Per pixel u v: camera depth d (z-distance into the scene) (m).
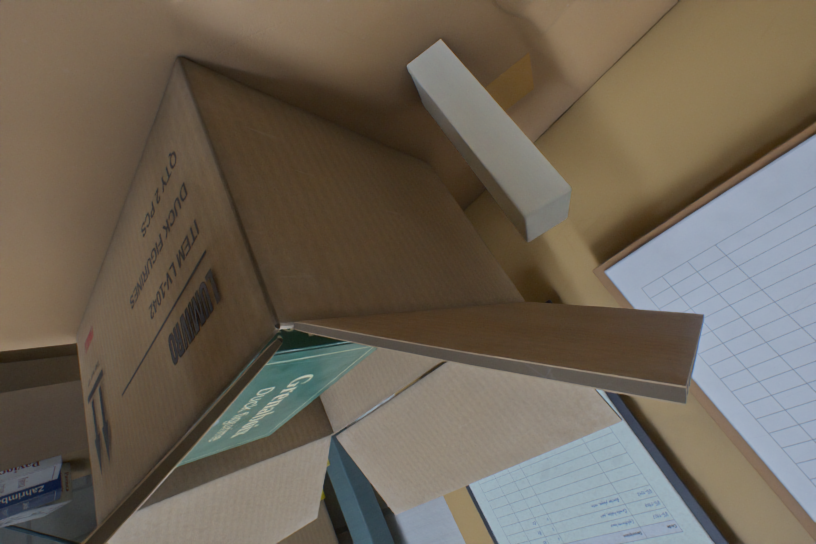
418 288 0.214
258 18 0.206
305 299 0.151
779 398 0.289
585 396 0.310
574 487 0.386
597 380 0.074
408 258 0.228
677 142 0.350
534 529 0.414
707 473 0.336
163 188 0.207
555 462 0.399
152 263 0.218
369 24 0.236
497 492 0.444
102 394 0.288
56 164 0.222
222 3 0.193
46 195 0.235
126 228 0.255
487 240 0.480
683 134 0.347
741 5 0.322
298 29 0.220
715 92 0.332
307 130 0.247
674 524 0.331
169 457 0.093
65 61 0.185
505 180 0.224
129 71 0.199
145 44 0.193
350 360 0.267
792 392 0.284
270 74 0.234
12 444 0.651
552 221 0.239
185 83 0.194
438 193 0.340
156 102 0.218
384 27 0.242
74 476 1.525
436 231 0.282
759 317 0.295
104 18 0.178
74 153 0.221
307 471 0.445
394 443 0.421
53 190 0.234
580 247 0.406
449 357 0.097
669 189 0.353
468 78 0.250
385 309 0.182
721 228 0.310
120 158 0.236
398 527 0.637
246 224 0.156
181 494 0.332
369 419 0.430
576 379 0.077
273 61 0.228
